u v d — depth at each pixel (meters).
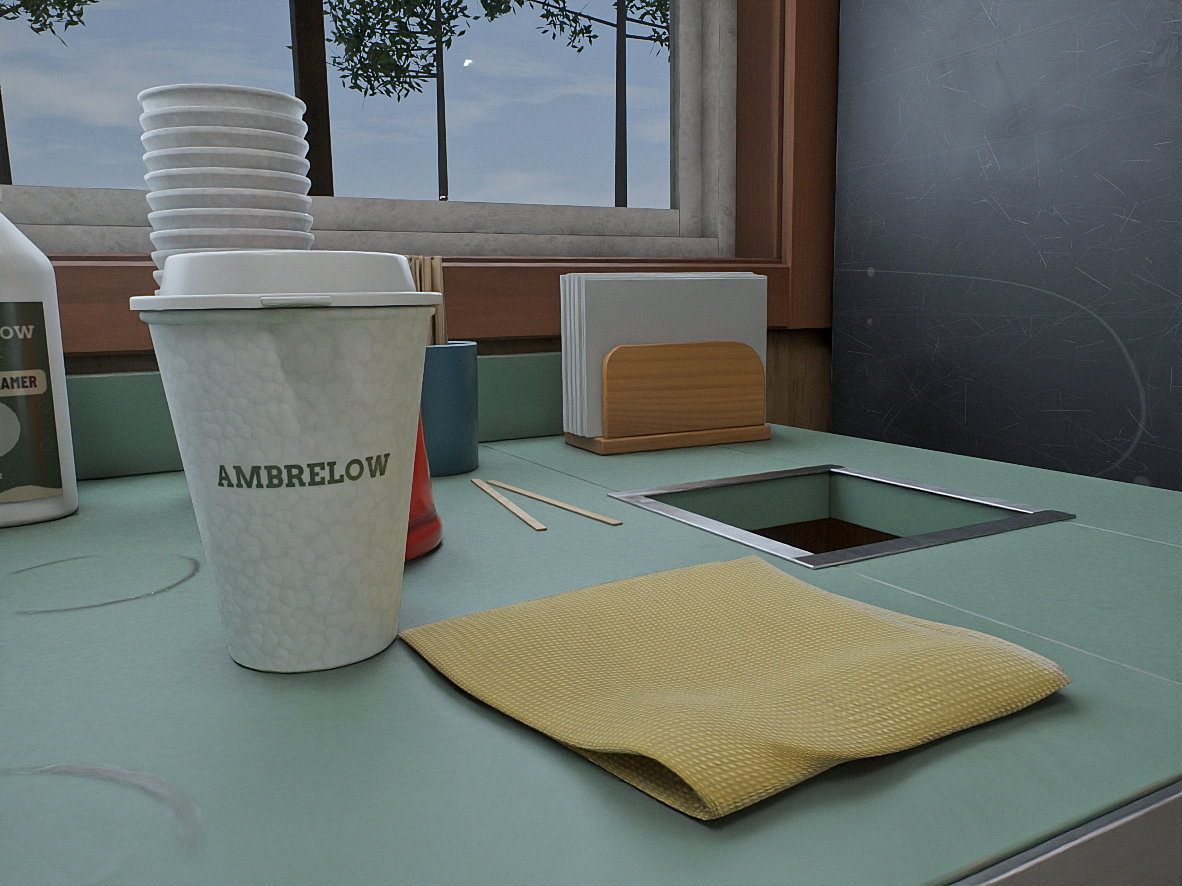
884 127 0.805
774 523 0.579
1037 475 0.567
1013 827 0.194
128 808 0.208
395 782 0.217
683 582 0.341
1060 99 0.660
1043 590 0.348
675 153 0.924
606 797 0.209
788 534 0.772
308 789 0.215
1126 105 0.619
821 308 0.898
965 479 0.559
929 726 0.229
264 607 0.276
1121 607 0.328
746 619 0.303
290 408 0.258
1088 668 0.276
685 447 0.696
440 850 0.190
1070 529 0.437
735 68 0.903
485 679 0.263
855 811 0.201
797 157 0.861
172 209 0.491
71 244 0.655
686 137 0.919
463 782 0.217
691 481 0.568
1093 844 0.193
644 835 0.194
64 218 0.675
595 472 0.604
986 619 0.321
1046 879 0.187
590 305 0.662
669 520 0.469
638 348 0.669
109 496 0.554
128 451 0.617
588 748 0.218
